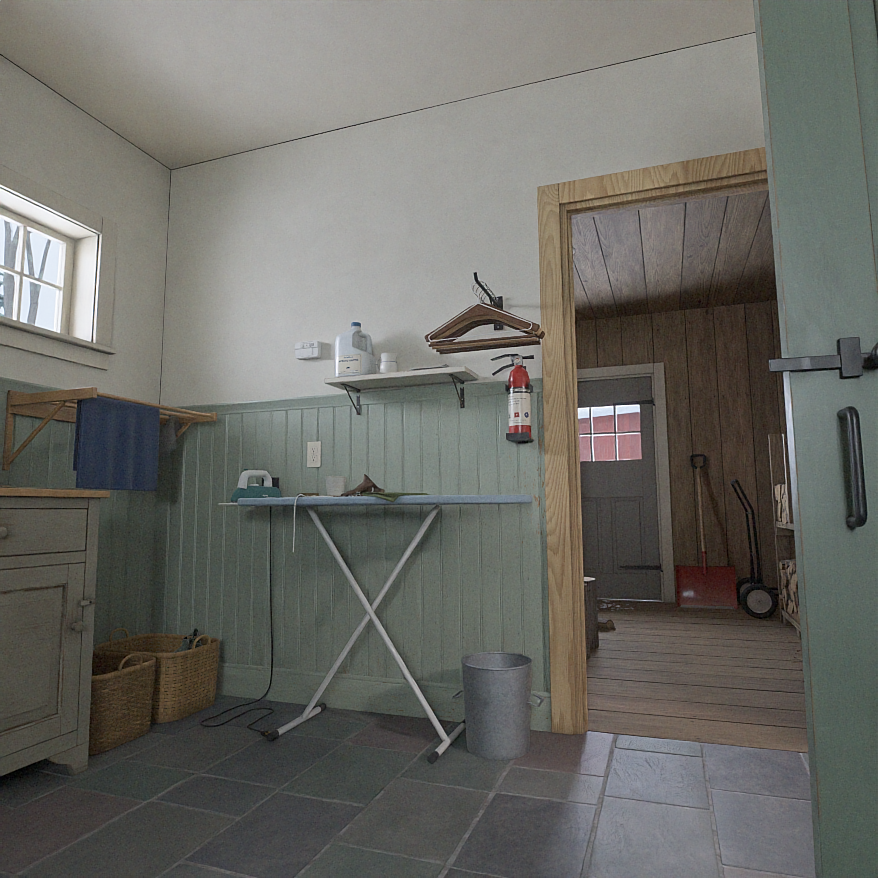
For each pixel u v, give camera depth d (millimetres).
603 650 3658
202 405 3030
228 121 2873
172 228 3230
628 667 3256
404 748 2177
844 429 815
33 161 2539
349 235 2860
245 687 2784
